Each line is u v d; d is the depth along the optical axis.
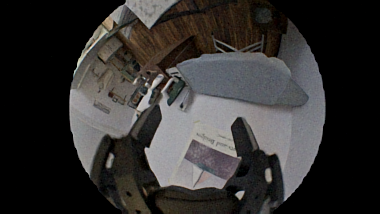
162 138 0.731
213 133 0.565
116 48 0.993
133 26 0.629
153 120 0.058
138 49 1.360
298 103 0.199
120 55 1.321
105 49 0.683
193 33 0.799
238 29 0.519
